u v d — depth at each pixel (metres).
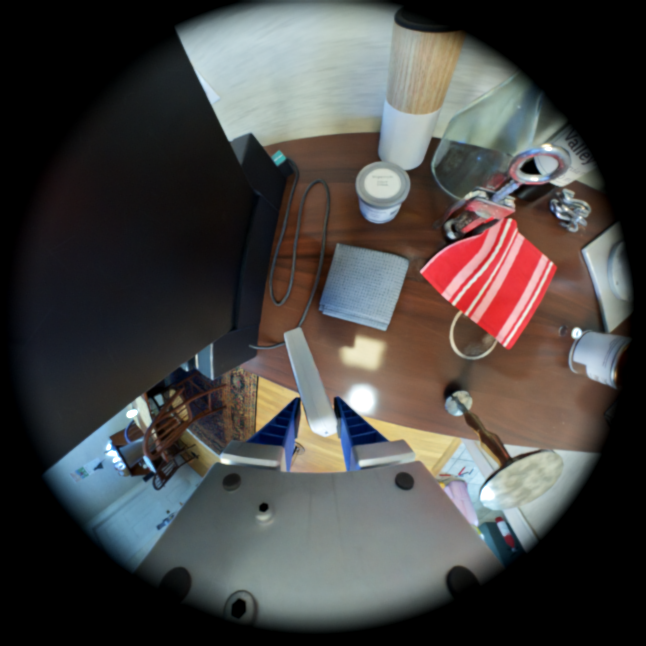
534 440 0.162
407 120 0.124
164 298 0.098
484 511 0.740
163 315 0.099
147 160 0.052
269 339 0.332
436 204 0.205
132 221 0.058
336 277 0.264
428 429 0.243
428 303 0.229
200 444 2.034
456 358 0.220
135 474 1.477
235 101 0.206
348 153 0.238
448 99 0.137
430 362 0.236
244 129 0.288
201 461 2.186
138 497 1.452
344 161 0.242
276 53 0.118
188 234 0.109
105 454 1.162
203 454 2.077
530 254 0.156
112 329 0.058
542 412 0.158
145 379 0.083
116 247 0.053
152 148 0.051
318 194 0.266
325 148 0.249
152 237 0.075
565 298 0.137
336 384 0.294
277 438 0.070
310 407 0.101
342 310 0.269
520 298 0.171
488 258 0.179
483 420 0.205
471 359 0.211
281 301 0.307
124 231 0.055
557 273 0.140
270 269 0.314
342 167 0.245
